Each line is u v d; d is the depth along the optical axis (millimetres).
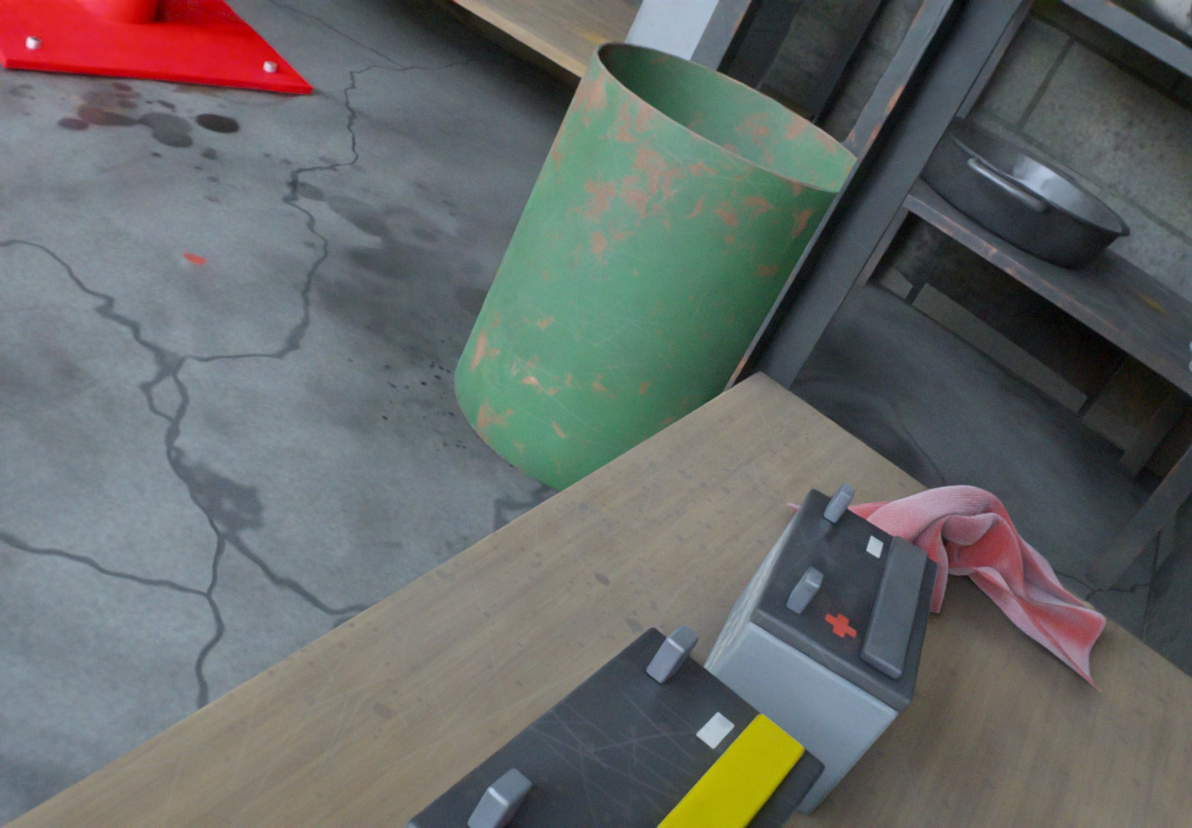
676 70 1077
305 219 1263
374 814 369
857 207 738
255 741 372
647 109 866
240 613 754
